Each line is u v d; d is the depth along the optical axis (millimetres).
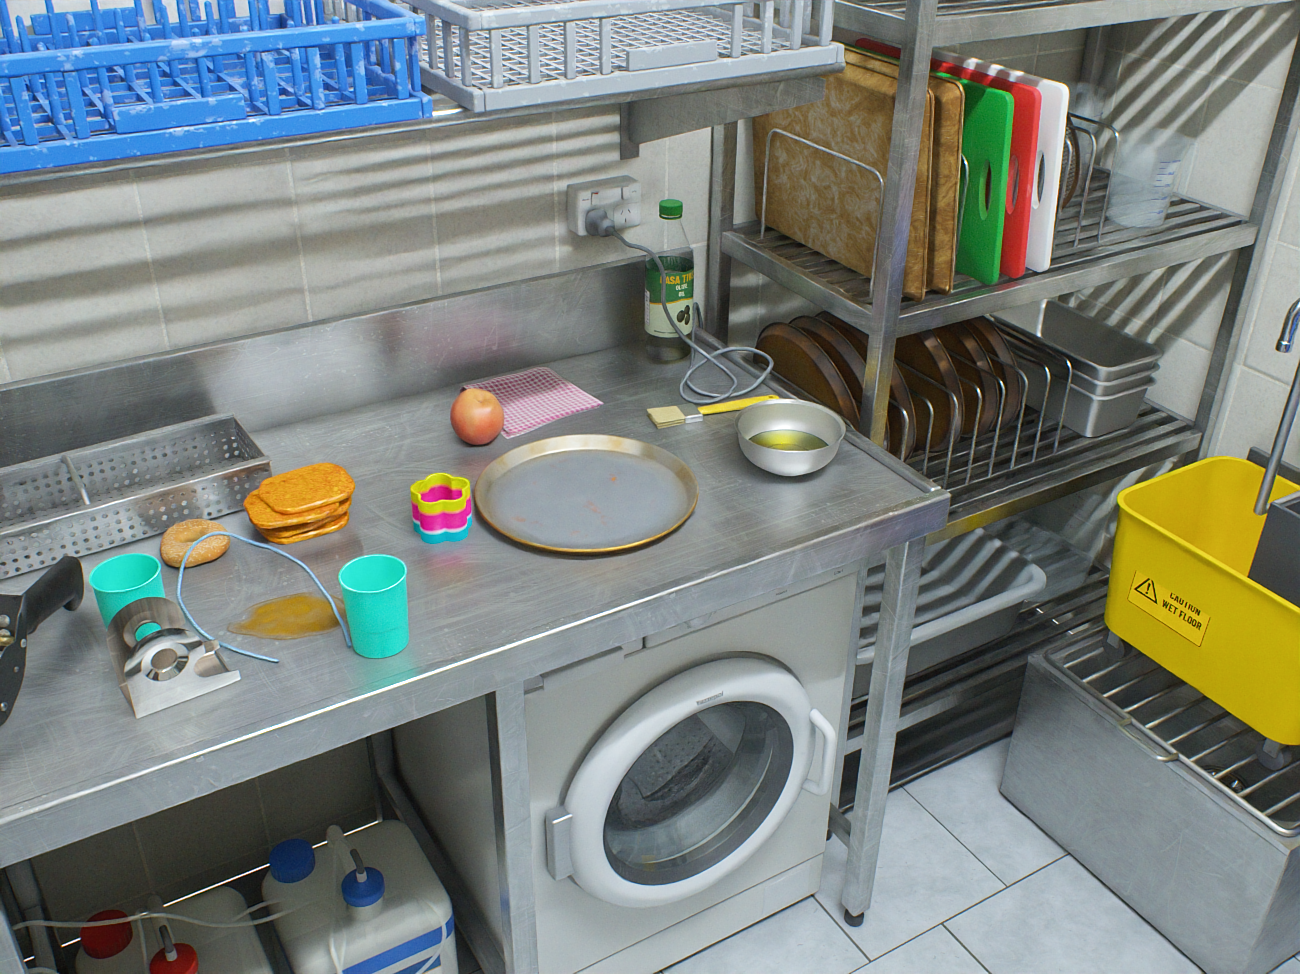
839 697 2037
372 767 2274
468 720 1797
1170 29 2338
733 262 2261
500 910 1918
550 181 1993
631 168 2060
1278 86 2186
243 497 1698
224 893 1886
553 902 1892
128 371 1757
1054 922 2250
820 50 1526
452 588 1563
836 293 1934
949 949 2196
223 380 1836
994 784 2543
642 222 2120
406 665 1434
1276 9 2154
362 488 1763
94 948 1767
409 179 1868
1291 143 2165
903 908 2271
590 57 1508
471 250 1975
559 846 1793
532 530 1674
